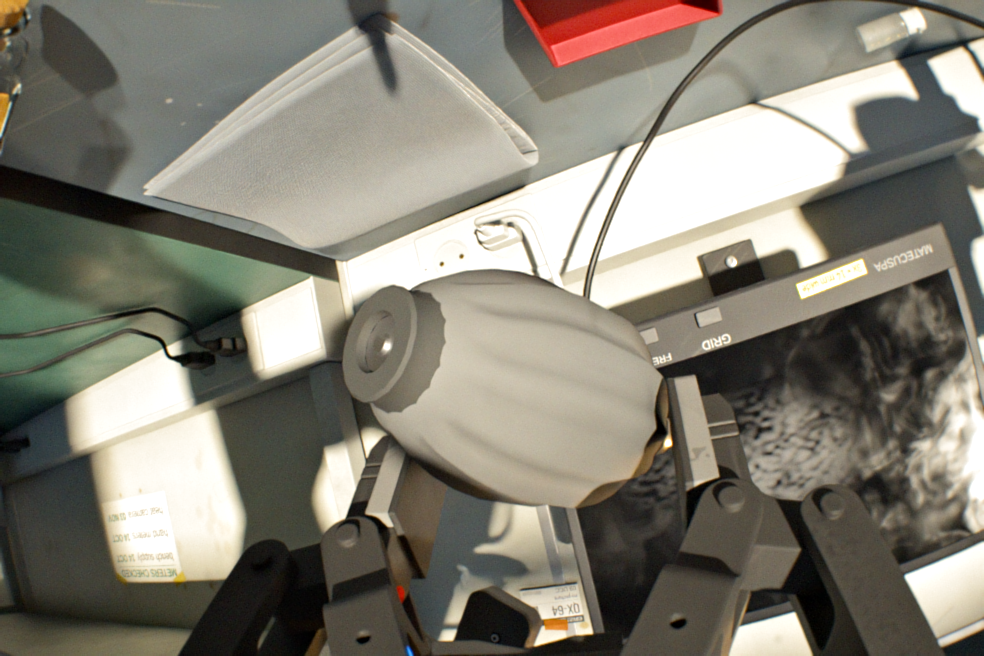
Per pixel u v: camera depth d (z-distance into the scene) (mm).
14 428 1010
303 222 517
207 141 378
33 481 1051
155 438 859
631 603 364
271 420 758
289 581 119
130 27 257
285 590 118
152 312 634
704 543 100
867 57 435
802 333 337
